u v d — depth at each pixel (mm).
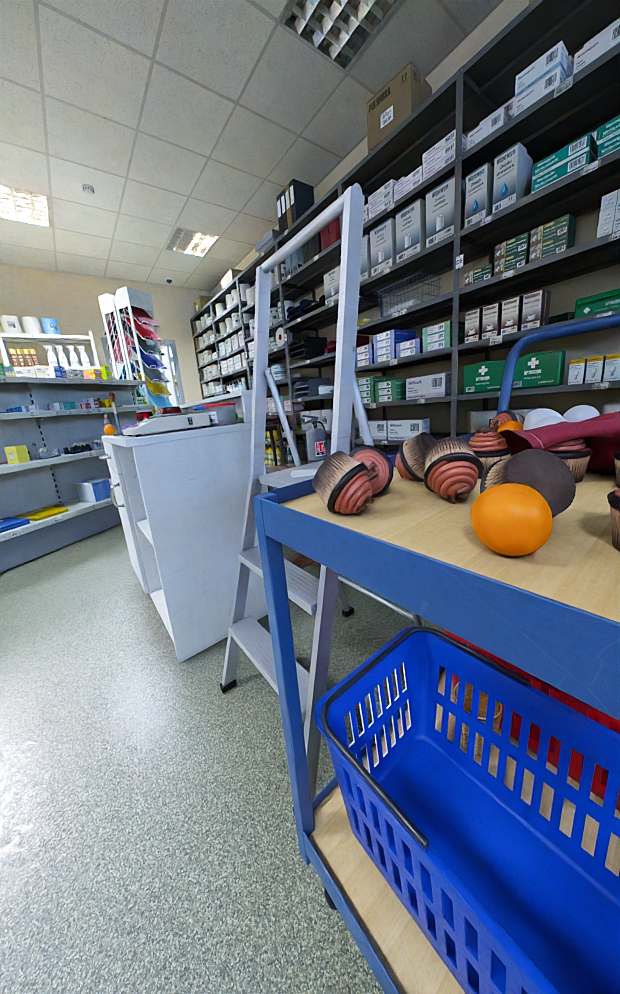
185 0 1752
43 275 4463
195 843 687
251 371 5036
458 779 585
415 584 221
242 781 792
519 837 502
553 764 588
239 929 566
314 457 3120
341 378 652
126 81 2131
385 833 416
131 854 680
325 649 703
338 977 508
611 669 141
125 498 1423
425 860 350
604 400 1919
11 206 3170
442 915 359
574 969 385
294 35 1972
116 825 733
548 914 427
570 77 1429
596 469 411
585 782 446
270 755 845
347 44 2100
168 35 1902
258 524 411
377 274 2436
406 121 2036
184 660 1210
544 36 1628
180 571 1156
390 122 2170
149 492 1057
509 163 1687
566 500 249
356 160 2919
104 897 622
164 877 641
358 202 624
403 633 638
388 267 2350
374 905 452
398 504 380
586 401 1985
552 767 590
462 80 1753
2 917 611
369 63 2189
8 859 694
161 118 2419
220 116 2455
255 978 515
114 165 2806
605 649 141
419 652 647
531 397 2213
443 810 544
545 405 2158
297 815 526
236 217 3740
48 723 1010
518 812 525
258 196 3420
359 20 1937
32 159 2654
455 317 2041
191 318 5616
